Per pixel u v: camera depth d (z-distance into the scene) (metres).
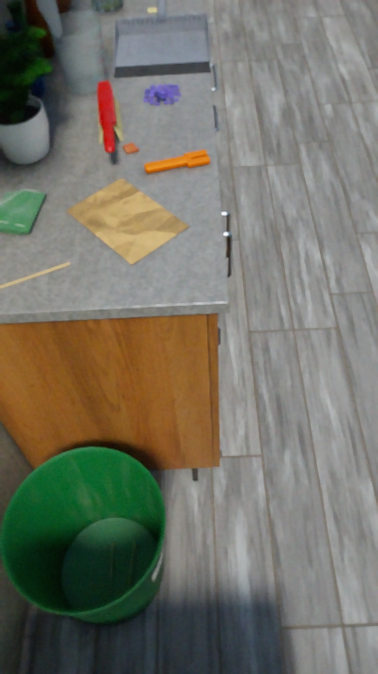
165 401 1.216
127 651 1.336
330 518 1.502
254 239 2.154
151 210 1.077
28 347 1.042
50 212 1.090
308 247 2.115
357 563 1.431
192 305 0.936
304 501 1.533
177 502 1.548
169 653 1.330
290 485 1.562
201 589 1.411
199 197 1.096
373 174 2.354
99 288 0.964
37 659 1.335
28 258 1.016
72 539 1.483
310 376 1.773
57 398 1.194
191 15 1.468
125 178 1.142
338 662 1.302
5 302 0.955
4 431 1.304
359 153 2.444
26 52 1.087
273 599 1.389
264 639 1.338
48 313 0.944
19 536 1.218
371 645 1.320
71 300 0.951
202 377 1.141
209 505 1.539
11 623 1.290
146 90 1.336
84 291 0.962
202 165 1.156
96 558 1.460
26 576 1.186
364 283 1.994
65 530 1.433
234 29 3.177
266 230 2.181
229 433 1.667
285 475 1.580
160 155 1.183
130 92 1.337
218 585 1.415
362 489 1.546
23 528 1.238
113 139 1.103
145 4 1.618
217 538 1.485
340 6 3.286
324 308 1.935
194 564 1.448
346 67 2.876
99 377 1.132
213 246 1.013
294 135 2.548
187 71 1.380
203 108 1.282
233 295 1.989
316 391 1.739
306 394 1.734
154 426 1.309
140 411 1.249
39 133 1.135
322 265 2.056
